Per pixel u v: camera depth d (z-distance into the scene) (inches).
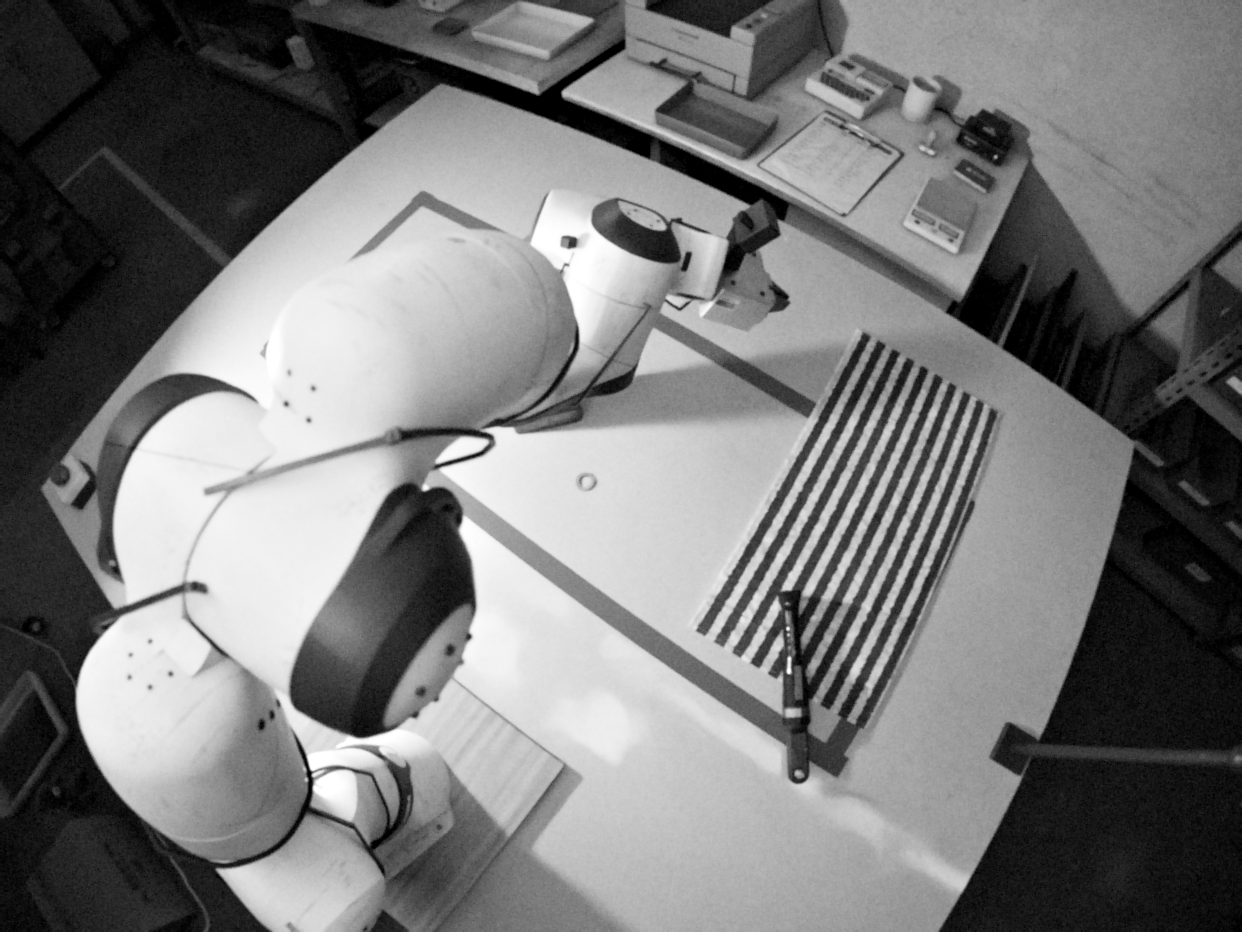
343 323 8.78
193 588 7.91
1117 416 46.99
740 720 29.51
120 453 8.70
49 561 64.21
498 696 30.22
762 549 32.79
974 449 34.74
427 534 9.42
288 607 8.19
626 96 51.35
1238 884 44.53
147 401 9.20
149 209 90.30
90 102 111.80
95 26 111.11
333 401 9.02
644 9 47.54
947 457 34.58
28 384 76.19
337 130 94.22
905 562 32.23
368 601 8.38
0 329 68.49
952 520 33.04
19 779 51.69
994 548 32.47
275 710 10.62
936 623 30.98
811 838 26.94
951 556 32.41
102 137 103.42
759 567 32.42
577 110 78.51
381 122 79.76
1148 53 33.26
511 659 30.97
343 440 9.36
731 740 29.13
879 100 49.82
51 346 79.01
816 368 37.23
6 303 84.39
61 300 83.08
